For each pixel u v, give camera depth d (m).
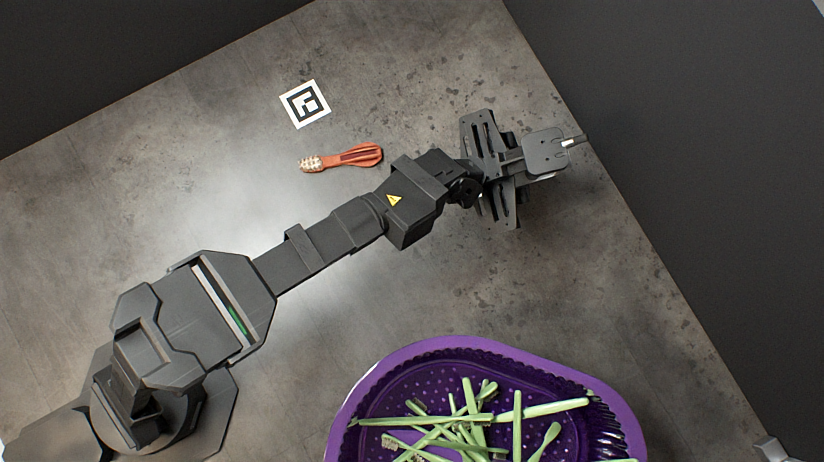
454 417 0.917
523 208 1.029
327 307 0.999
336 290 1.003
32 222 1.006
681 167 0.834
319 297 1.001
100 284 0.996
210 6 0.933
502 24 1.072
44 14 0.776
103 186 1.017
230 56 1.052
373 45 1.061
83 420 0.915
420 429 0.947
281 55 1.055
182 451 0.955
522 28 1.058
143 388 0.606
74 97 0.965
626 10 0.772
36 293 0.991
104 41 0.881
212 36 1.008
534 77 1.060
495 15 1.074
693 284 0.964
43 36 0.810
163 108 1.037
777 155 0.660
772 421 0.954
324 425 0.974
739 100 0.671
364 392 0.834
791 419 0.901
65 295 0.992
